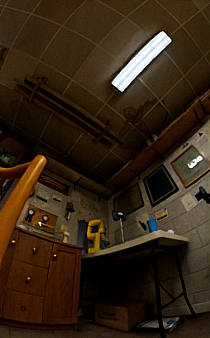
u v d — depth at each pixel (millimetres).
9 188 1271
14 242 647
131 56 1178
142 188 1761
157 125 1832
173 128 1427
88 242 1489
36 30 838
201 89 1336
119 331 380
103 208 2178
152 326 338
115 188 2194
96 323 538
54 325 368
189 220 953
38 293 506
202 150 1153
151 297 738
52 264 735
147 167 1873
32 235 797
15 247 647
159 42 936
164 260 923
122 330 391
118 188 2195
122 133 1951
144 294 813
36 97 1387
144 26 853
